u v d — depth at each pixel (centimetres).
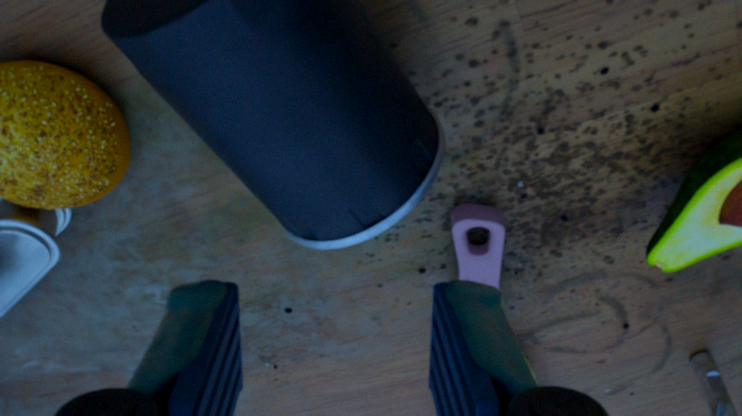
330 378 51.8
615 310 48.5
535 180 39.2
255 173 27.2
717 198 36.2
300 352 49.2
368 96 26.3
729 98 36.1
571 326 49.4
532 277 45.2
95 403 10.8
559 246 43.3
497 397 11.5
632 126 37.0
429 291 45.4
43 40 30.9
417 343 49.4
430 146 29.5
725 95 35.9
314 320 46.7
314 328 47.3
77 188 32.4
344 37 25.1
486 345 12.9
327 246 29.7
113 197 37.8
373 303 45.9
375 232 29.0
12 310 43.8
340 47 25.0
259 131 25.2
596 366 53.4
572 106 35.8
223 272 42.7
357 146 26.7
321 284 44.1
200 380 11.9
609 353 52.2
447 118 35.7
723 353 53.6
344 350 49.4
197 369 12.1
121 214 38.7
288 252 41.9
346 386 52.7
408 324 47.8
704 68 34.7
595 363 53.1
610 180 39.6
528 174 38.8
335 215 28.4
